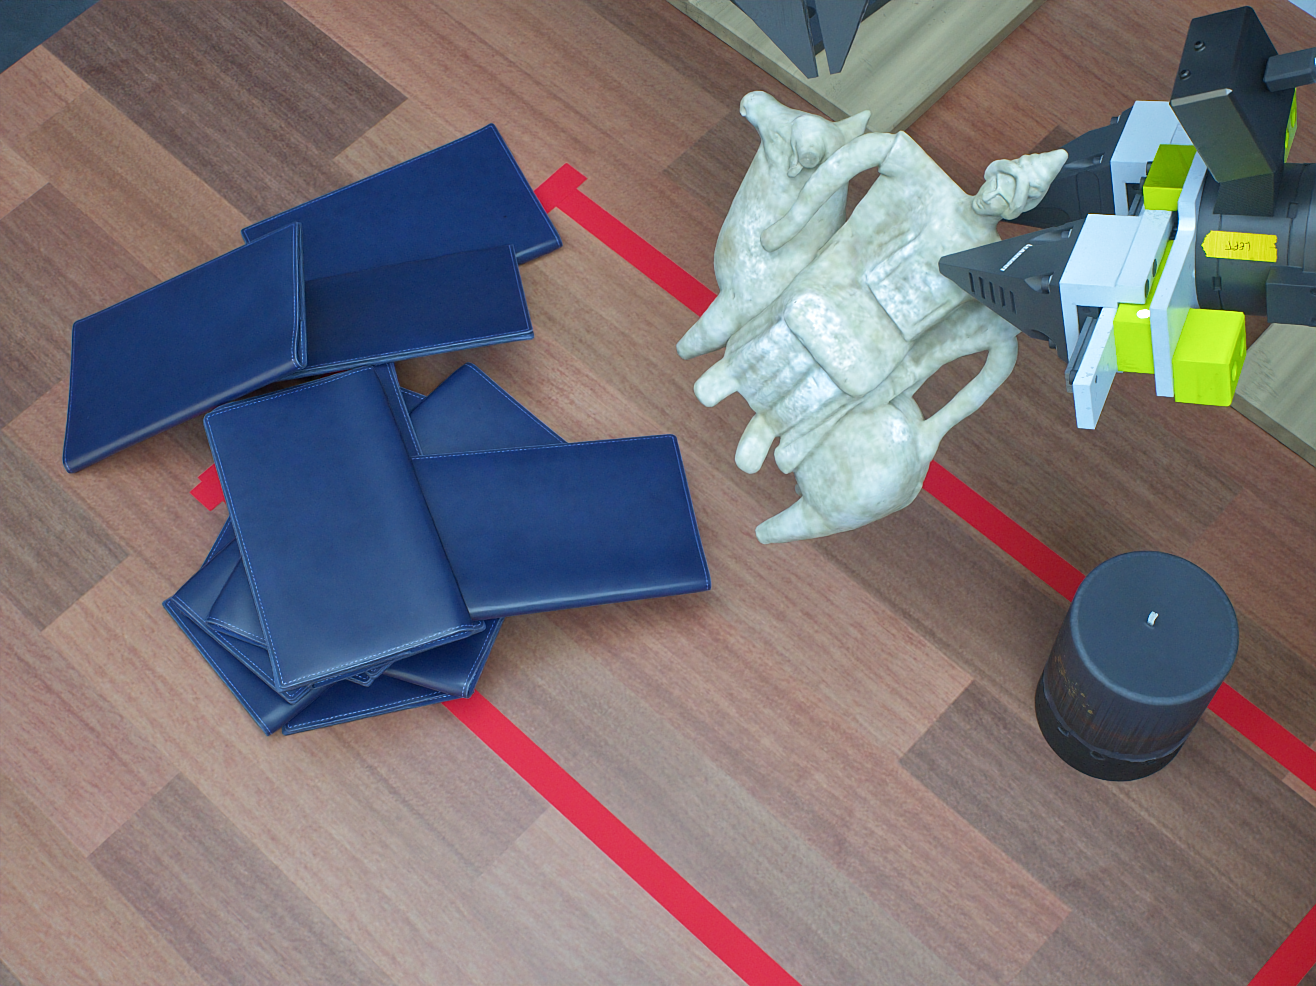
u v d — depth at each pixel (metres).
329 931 0.935
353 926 0.936
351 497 0.972
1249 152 0.685
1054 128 1.146
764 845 0.953
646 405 1.064
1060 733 0.954
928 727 0.980
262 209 1.123
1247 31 0.679
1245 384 1.048
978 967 0.926
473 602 0.957
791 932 0.934
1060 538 1.026
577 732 0.980
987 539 1.026
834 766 0.971
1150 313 0.706
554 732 0.980
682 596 1.013
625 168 1.134
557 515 0.987
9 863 0.951
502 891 0.944
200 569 0.995
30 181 1.133
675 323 1.087
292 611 0.939
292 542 0.957
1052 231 0.761
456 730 0.981
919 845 0.953
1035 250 0.757
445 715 0.984
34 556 1.025
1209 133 0.684
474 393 1.023
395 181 1.125
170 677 0.994
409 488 0.974
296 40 1.179
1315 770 0.968
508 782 0.968
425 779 0.969
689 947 0.931
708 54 1.172
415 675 0.963
